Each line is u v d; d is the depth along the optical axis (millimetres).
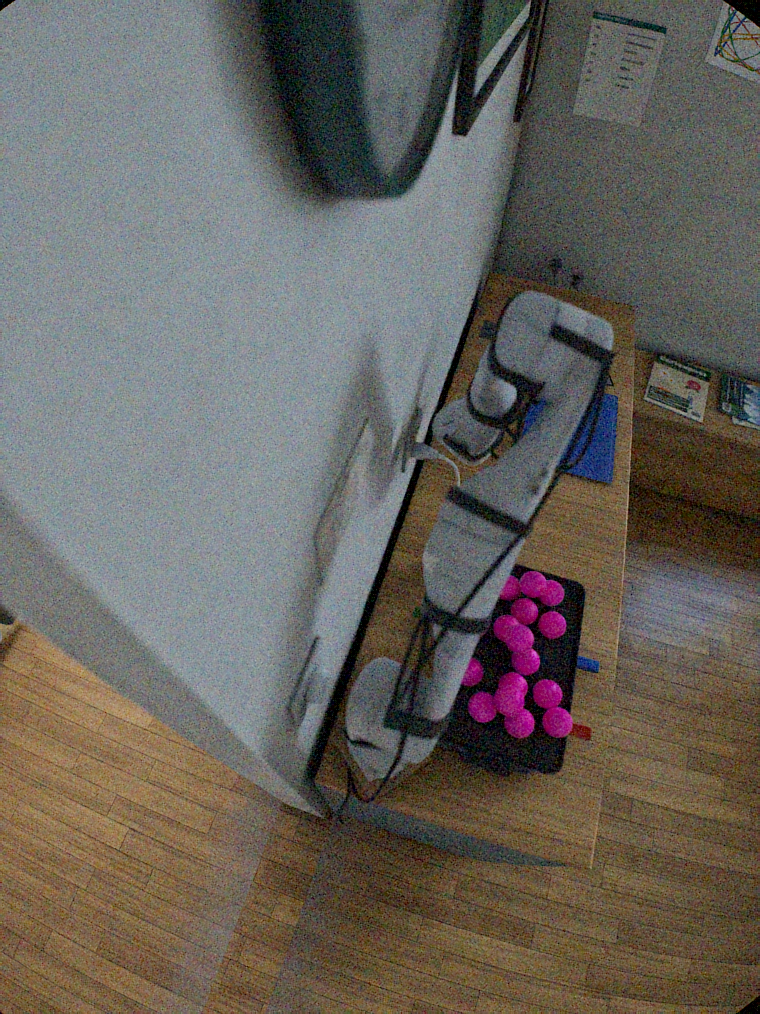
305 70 183
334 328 362
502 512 506
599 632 970
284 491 355
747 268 1683
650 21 1224
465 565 518
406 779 828
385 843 1498
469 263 1125
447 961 1329
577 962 1320
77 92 114
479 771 836
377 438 637
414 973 1312
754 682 1767
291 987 1286
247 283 228
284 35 174
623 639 1858
